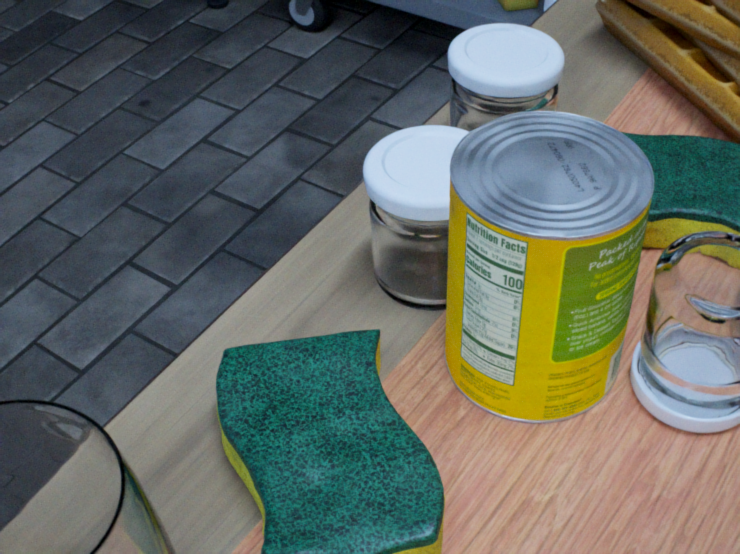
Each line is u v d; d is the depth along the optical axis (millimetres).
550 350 400
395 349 466
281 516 371
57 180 1799
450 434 429
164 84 2003
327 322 479
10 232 1701
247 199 1738
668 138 526
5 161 1848
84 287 1596
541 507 400
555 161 393
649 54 597
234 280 1597
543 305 384
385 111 1905
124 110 1950
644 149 520
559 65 510
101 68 2060
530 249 367
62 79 2040
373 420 403
